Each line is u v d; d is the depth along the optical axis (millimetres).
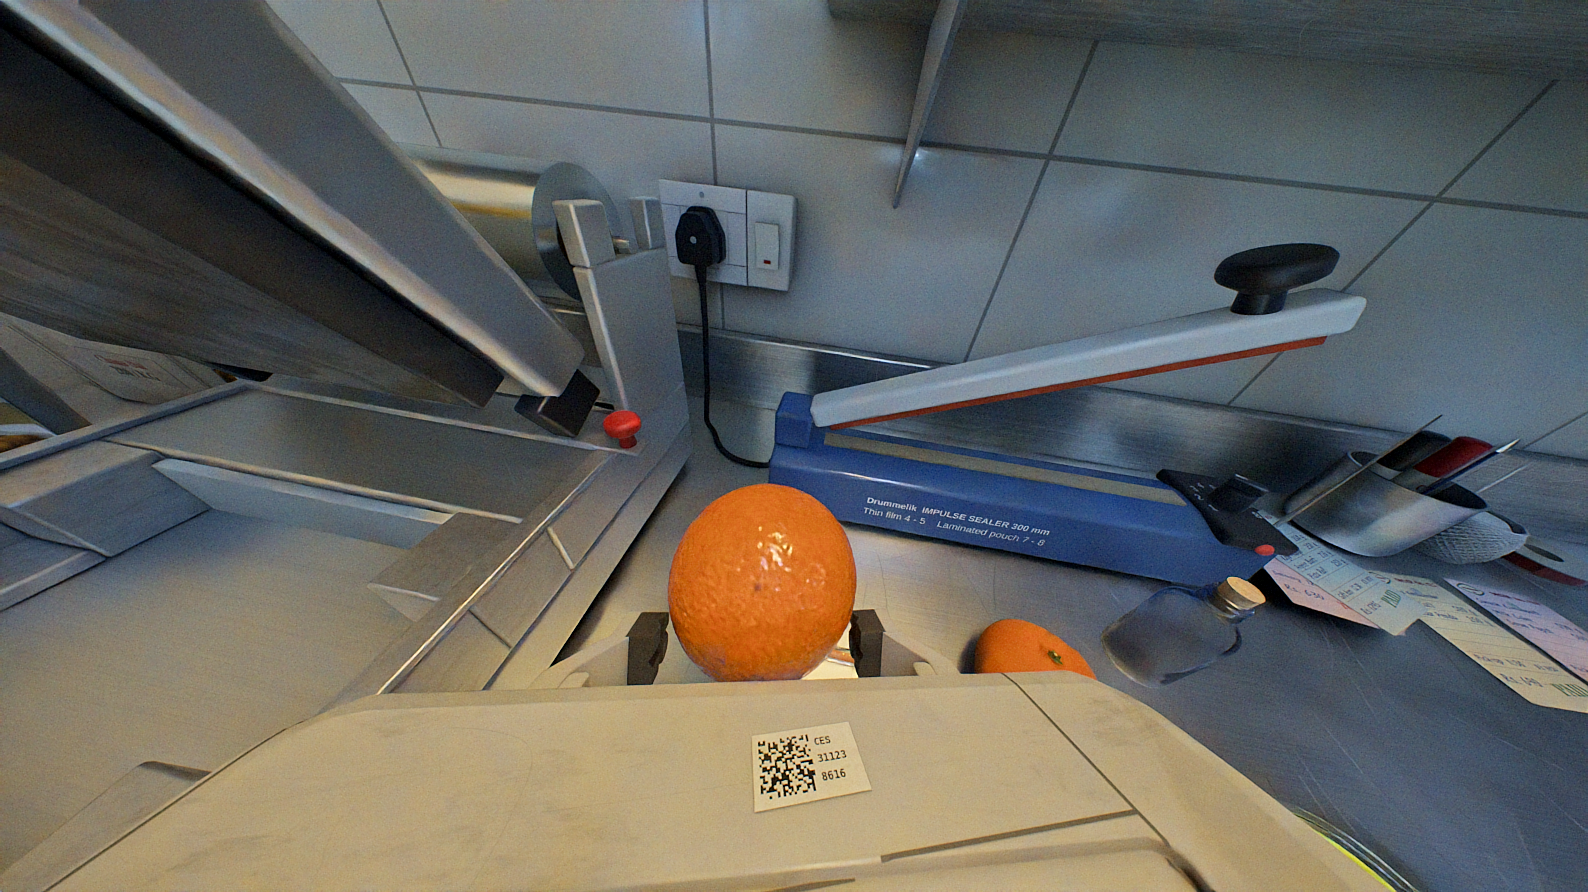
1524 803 204
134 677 151
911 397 258
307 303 107
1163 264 316
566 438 228
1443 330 313
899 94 277
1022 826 58
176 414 221
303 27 311
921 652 112
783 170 319
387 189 114
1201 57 243
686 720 74
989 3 215
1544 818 199
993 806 61
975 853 55
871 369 408
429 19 294
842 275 365
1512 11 169
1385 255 289
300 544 205
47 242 96
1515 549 330
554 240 193
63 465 183
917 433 454
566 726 72
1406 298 304
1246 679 245
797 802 60
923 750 71
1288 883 50
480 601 150
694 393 469
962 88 270
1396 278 297
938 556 303
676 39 278
